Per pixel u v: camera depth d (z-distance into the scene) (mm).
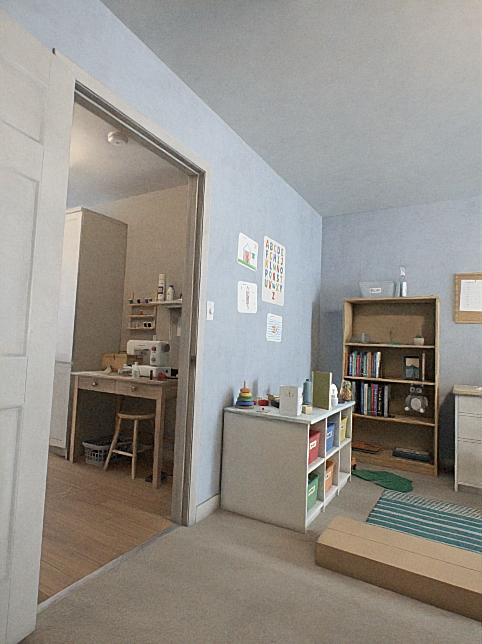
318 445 2347
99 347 3440
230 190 2475
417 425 3453
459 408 2827
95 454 3026
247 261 2672
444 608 1507
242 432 2311
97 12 1571
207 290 2255
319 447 2387
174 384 2792
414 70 1900
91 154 2906
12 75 1198
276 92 2107
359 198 3539
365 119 2321
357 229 3893
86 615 1395
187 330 2181
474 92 2041
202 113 2206
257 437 2258
